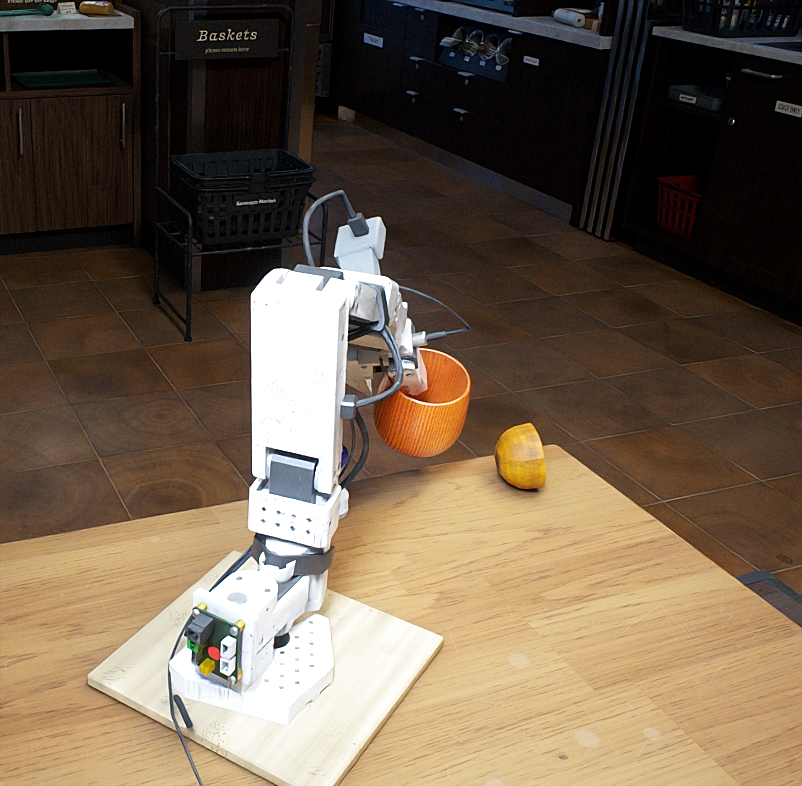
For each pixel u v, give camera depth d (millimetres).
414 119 5797
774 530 2538
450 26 5476
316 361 610
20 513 2520
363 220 819
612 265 4260
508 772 625
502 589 786
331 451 640
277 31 3492
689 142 4312
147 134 4069
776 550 2462
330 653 680
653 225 4365
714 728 662
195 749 635
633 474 2761
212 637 624
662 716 671
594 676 703
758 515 2597
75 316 3634
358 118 6468
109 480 2666
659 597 782
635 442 2919
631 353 3469
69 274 4004
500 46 5109
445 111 5506
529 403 3119
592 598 779
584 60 4482
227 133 3661
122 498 2592
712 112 3939
